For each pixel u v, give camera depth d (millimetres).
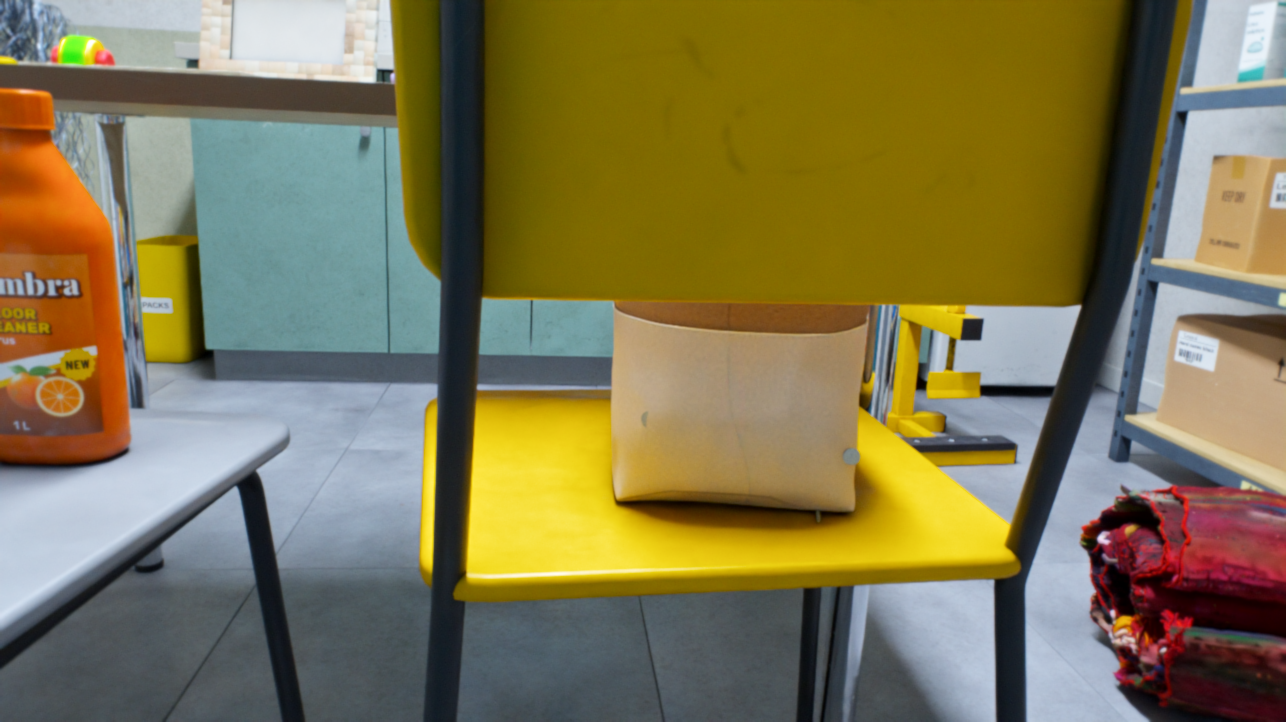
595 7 400
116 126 1285
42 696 1113
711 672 1229
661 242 430
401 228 2477
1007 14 434
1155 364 2735
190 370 2667
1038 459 521
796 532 567
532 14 397
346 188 2438
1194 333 2029
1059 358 2746
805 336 549
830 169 436
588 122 411
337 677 1180
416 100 396
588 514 580
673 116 417
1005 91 443
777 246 441
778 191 434
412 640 1275
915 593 1481
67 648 1217
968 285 463
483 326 2563
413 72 393
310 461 1961
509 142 407
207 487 605
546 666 1226
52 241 586
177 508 570
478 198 395
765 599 1439
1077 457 2224
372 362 2620
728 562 521
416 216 408
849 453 578
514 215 415
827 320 552
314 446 2057
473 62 380
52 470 614
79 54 1126
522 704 1140
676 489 583
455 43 376
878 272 453
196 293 2757
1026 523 539
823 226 442
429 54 393
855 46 425
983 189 453
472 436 450
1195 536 1131
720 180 428
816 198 439
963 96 440
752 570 517
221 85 720
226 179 2400
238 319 2486
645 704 1151
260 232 2440
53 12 1860
